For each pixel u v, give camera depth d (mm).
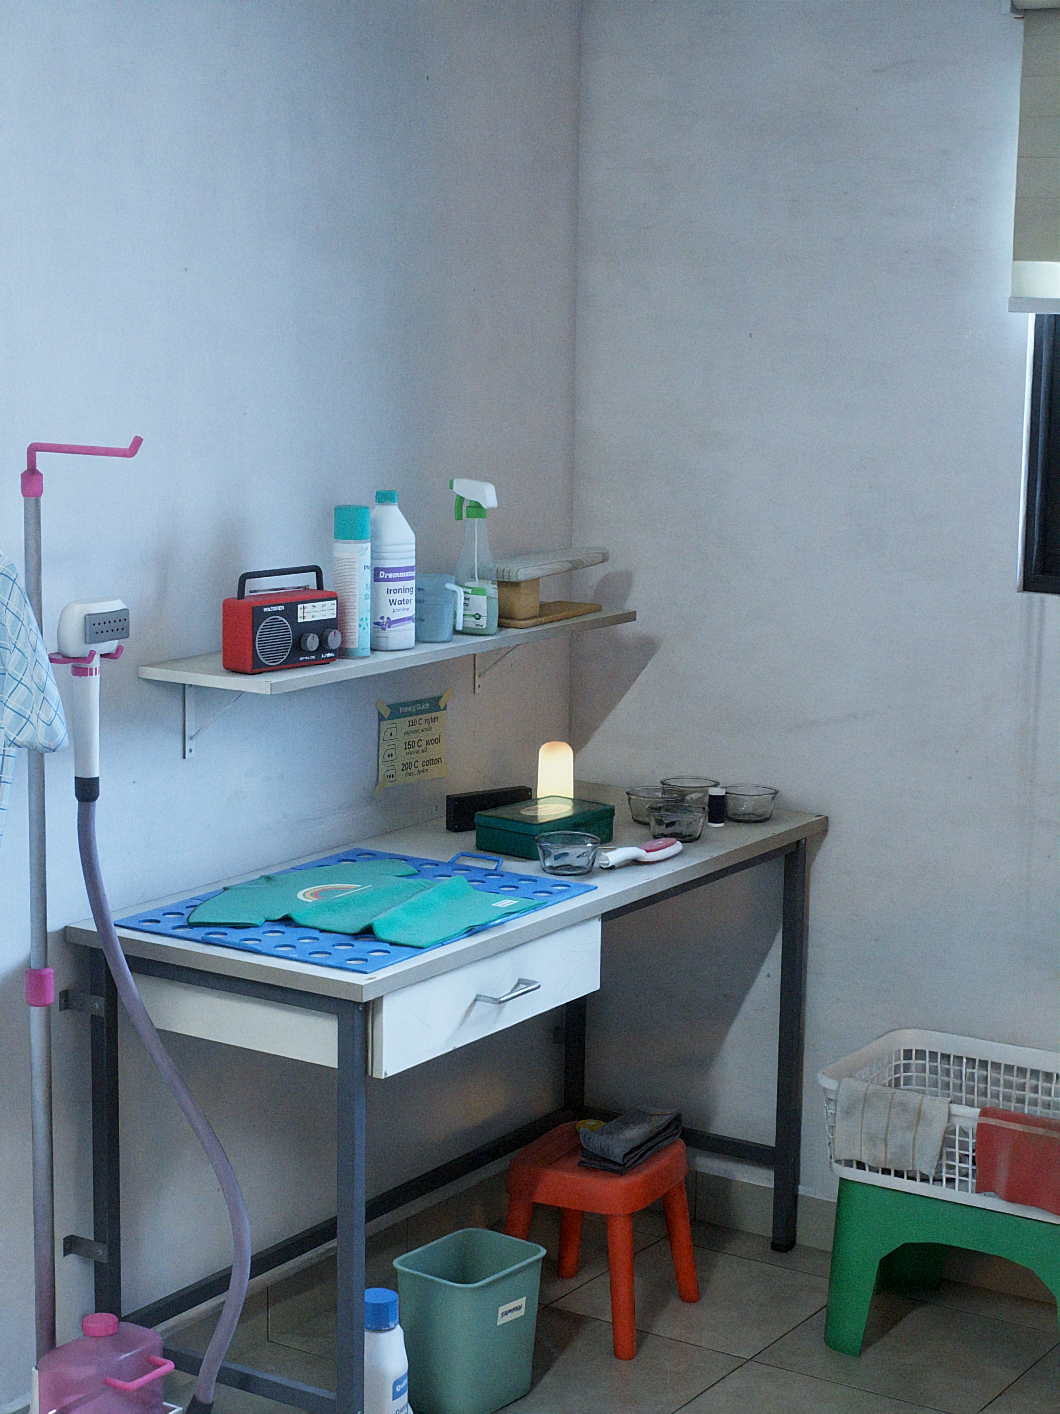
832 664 4756
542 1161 4478
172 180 3975
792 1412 4214
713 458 4835
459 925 3918
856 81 4583
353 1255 3729
